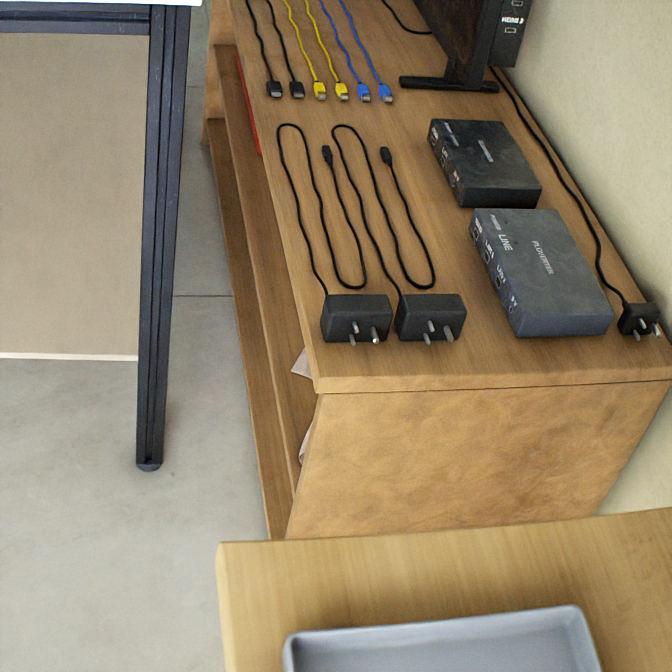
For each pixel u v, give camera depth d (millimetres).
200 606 1344
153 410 1445
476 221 1149
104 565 1388
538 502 1171
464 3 1367
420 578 568
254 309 1739
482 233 1130
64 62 2102
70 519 1448
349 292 1078
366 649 524
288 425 1270
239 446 1586
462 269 1124
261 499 1504
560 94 1370
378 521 1161
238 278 1803
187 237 2014
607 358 1018
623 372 1011
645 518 607
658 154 1100
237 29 1585
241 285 1788
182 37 1025
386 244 1152
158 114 1089
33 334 1433
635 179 1159
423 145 1337
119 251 1599
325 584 562
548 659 519
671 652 522
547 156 1343
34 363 1702
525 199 1214
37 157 1801
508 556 582
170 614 1330
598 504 1194
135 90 2022
